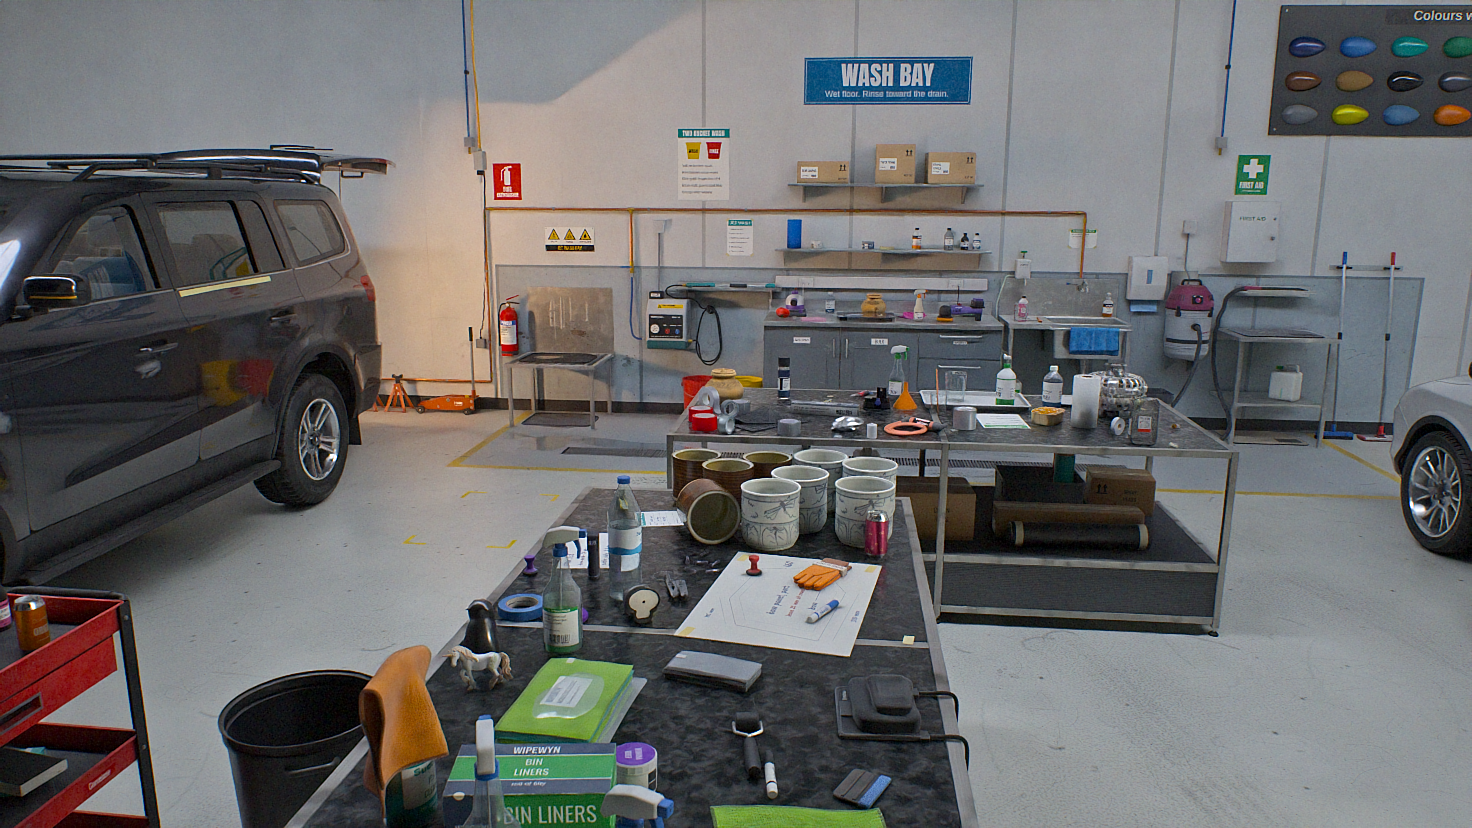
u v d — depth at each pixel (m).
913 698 2.058
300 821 1.694
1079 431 4.538
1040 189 7.997
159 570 5.062
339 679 2.949
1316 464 7.172
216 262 5.839
